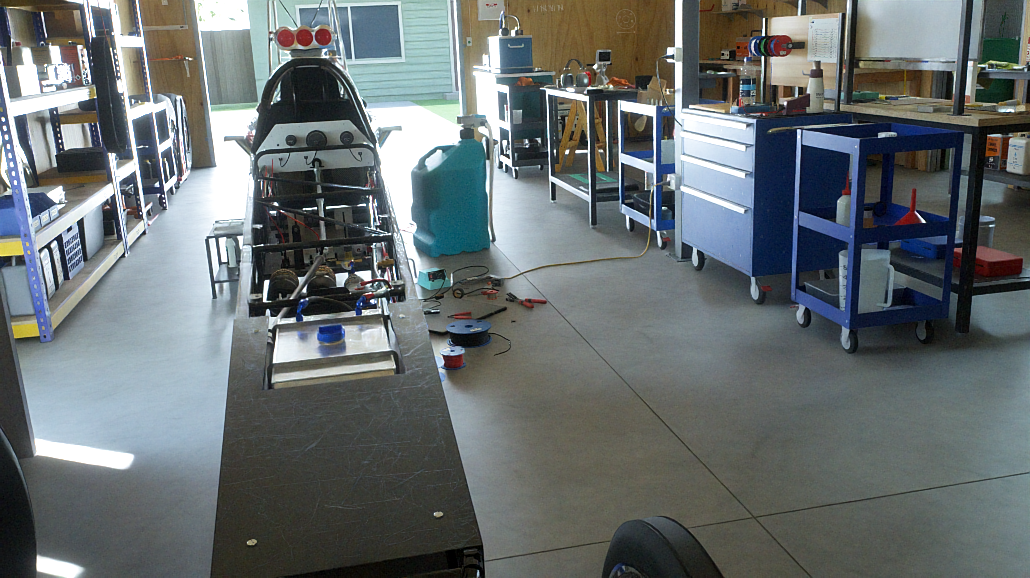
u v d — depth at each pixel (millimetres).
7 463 1282
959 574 2145
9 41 5099
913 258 4155
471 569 1299
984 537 2294
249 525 1406
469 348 3879
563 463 2794
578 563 2260
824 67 4262
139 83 10001
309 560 1314
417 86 21128
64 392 3578
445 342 3971
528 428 3056
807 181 4172
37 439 3145
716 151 4469
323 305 2760
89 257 5410
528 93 8984
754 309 4242
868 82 7796
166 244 6290
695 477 2669
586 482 2668
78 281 4890
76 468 2908
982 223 4300
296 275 3478
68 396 3533
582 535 2386
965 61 3533
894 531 2339
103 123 5633
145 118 8561
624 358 3676
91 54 5570
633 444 2902
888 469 2665
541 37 10930
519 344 3902
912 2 3828
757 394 3254
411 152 11002
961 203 6474
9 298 4225
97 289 5149
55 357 4004
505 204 7239
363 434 1684
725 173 4395
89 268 5181
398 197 7799
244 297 2486
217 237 4768
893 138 3356
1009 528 2329
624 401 3245
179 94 10197
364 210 5182
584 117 8613
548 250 5605
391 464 1574
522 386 3428
